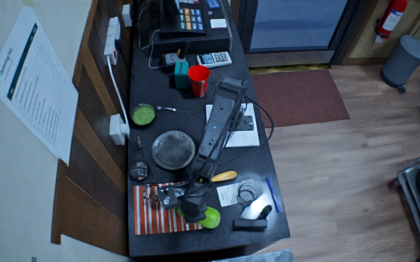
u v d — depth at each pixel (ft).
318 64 8.722
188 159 3.617
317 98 7.972
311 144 7.180
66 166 1.822
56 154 1.723
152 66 4.515
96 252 2.179
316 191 6.497
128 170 3.557
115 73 3.608
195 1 4.783
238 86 2.605
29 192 1.331
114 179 3.072
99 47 2.920
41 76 1.591
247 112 4.014
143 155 3.674
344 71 8.608
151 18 4.689
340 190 6.500
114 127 3.133
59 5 1.880
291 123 7.501
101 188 2.570
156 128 3.896
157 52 4.506
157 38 4.405
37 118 1.511
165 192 2.570
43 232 1.401
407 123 7.574
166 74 4.424
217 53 4.553
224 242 3.101
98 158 2.595
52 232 1.489
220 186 3.465
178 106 4.097
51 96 1.722
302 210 6.253
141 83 4.323
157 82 4.335
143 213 3.255
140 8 5.380
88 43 2.546
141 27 5.051
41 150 1.530
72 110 2.078
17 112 1.294
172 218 3.233
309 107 7.794
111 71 3.148
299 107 7.788
